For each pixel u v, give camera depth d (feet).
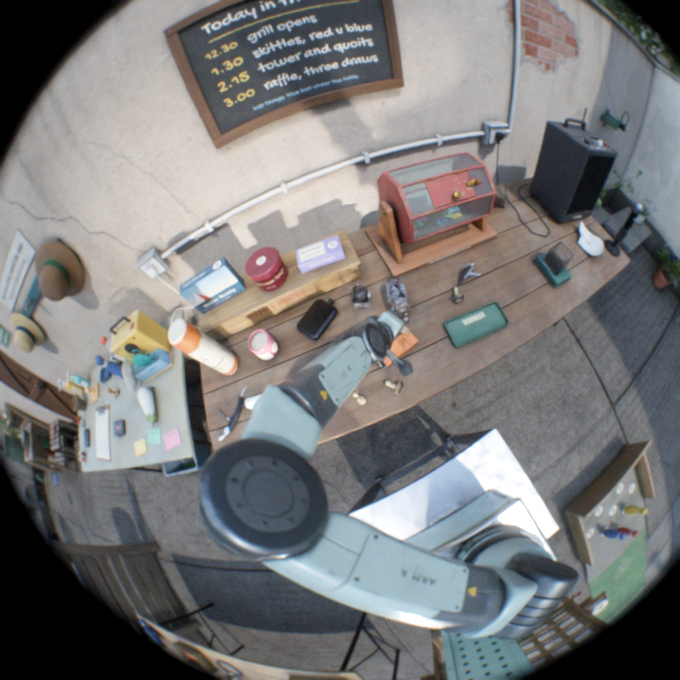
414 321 2.616
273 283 2.566
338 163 2.662
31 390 1.931
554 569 0.404
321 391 0.915
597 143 1.890
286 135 2.176
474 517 1.126
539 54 1.716
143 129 1.309
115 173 1.428
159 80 1.018
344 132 2.392
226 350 2.480
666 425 2.627
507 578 0.417
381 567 0.409
